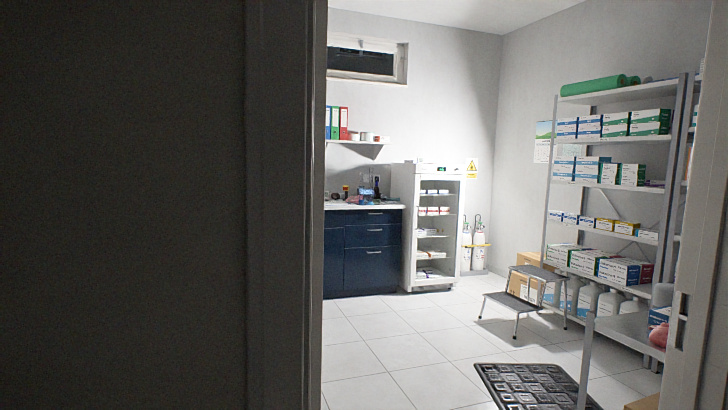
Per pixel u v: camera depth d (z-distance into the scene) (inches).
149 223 16.93
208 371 18.57
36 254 15.71
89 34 15.37
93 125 15.80
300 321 19.36
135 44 15.93
